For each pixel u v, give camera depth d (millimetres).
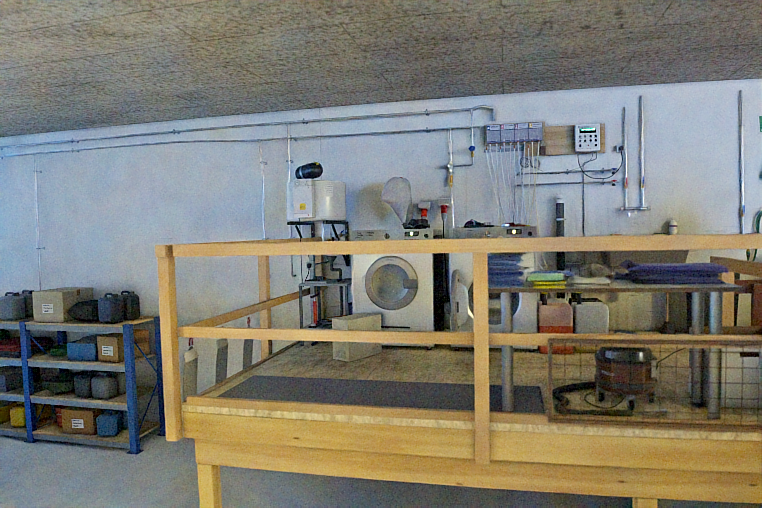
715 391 2637
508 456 2761
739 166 4803
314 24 3370
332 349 4621
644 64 4318
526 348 4318
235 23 3310
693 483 2612
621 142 5021
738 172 4807
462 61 4196
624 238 2525
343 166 5632
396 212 5121
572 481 2743
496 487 2832
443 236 5282
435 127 5402
